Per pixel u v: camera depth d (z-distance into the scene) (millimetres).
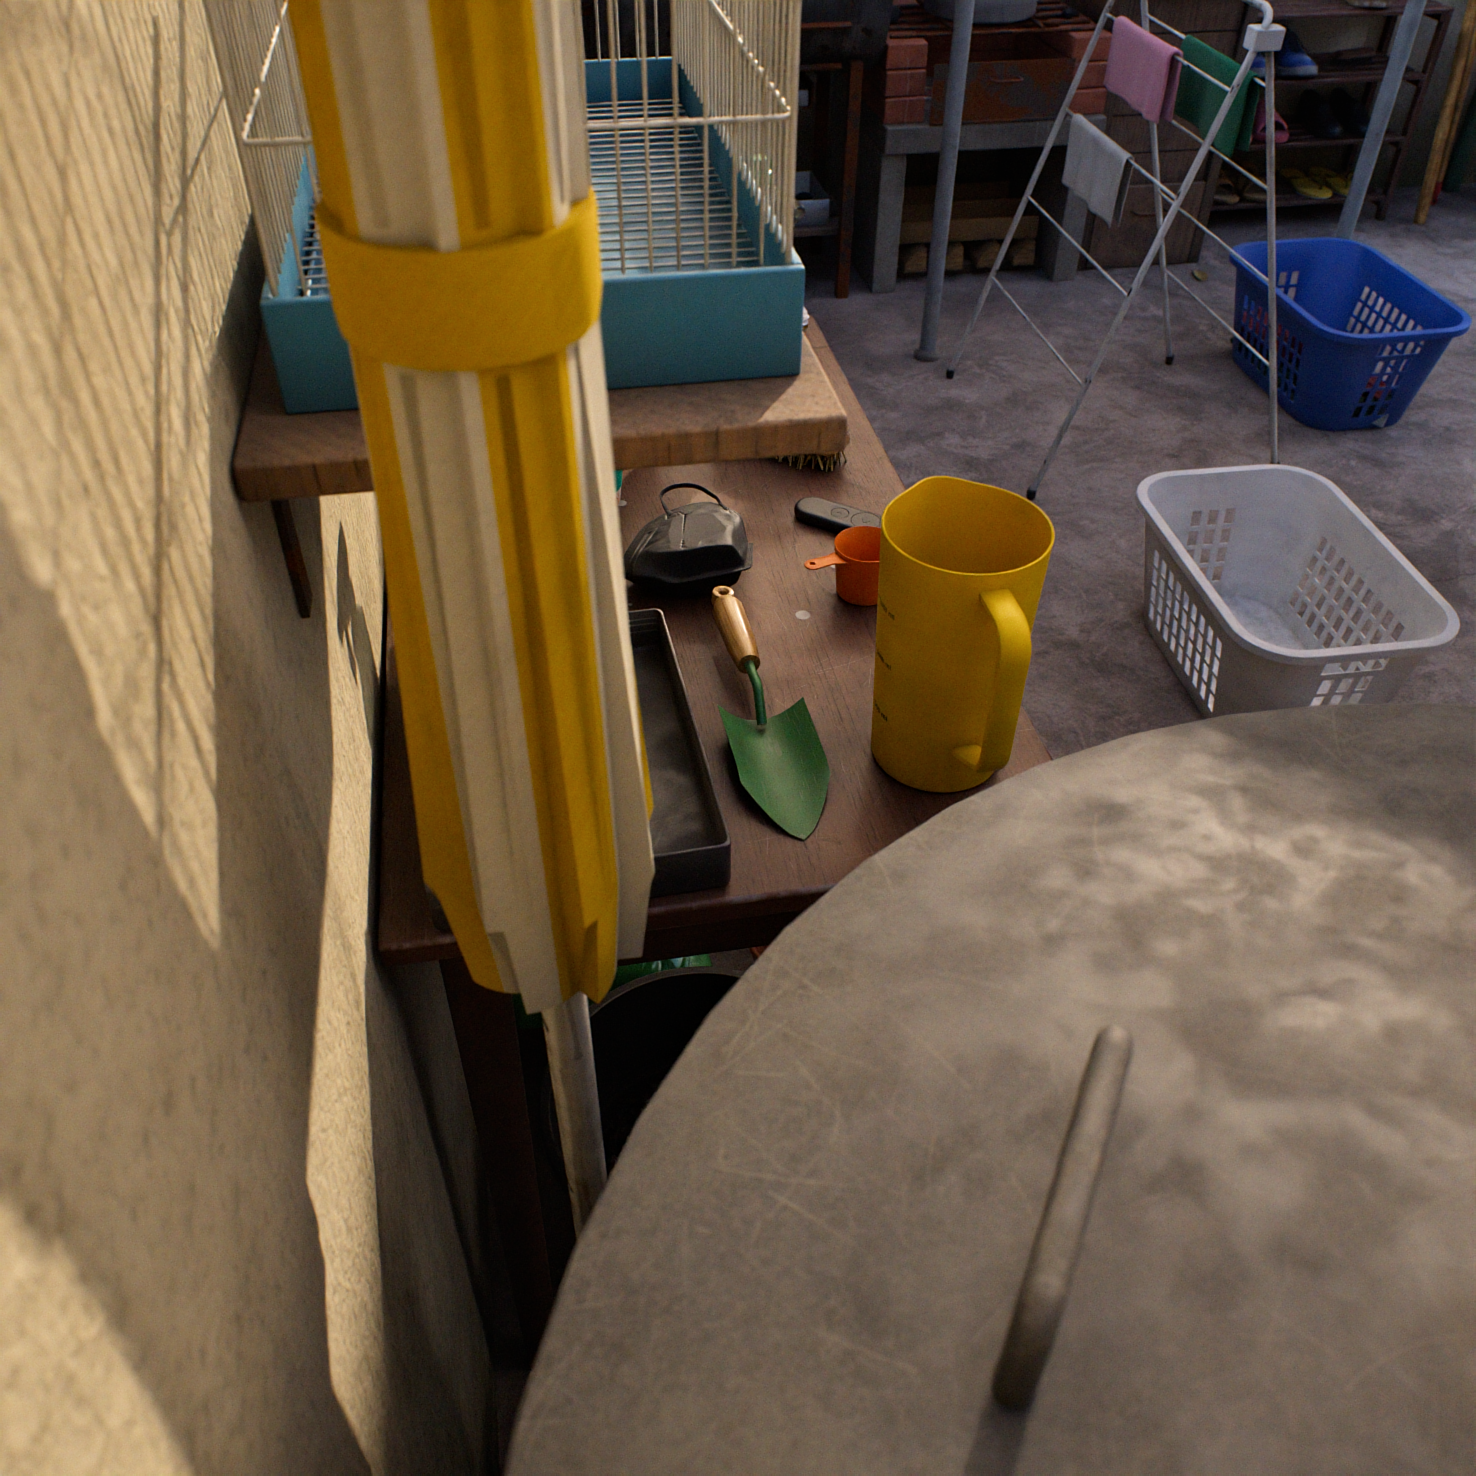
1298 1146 486
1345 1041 524
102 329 476
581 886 607
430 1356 996
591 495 508
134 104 557
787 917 1054
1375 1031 527
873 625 1224
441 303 422
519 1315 1393
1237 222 4217
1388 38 4108
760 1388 449
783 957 614
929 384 3339
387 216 411
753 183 765
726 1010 593
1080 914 604
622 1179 529
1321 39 4101
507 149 405
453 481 473
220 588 610
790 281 695
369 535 1213
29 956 349
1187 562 2254
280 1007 633
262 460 656
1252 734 731
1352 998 544
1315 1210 465
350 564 1062
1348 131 4080
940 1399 434
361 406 489
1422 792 668
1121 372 3400
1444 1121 488
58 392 422
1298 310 3051
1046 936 594
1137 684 2429
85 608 424
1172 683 2432
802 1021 577
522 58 389
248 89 646
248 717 637
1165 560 2383
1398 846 629
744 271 687
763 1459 430
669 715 1120
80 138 476
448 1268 1168
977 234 3809
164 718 497
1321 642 2461
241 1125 539
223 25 602
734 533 1243
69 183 458
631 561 1239
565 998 688
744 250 775
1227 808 664
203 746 548
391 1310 847
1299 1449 404
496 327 431
